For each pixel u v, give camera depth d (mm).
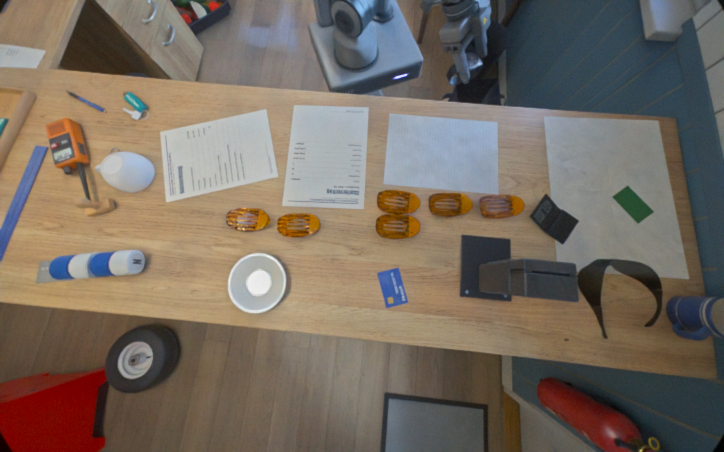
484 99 1703
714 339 608
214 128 737
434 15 1981
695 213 667
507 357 1414
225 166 712
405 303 631
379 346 1492
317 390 1448
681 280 635
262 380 1462
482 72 1724
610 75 952
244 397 1446
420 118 736
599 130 721
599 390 879
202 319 629
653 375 727
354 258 656
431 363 1470
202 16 1941
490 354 1476
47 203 697
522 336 612
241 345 1503
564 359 601
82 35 1394
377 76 947
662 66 780
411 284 640
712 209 628
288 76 1883
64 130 704
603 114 731
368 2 762
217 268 655
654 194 680
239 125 738
